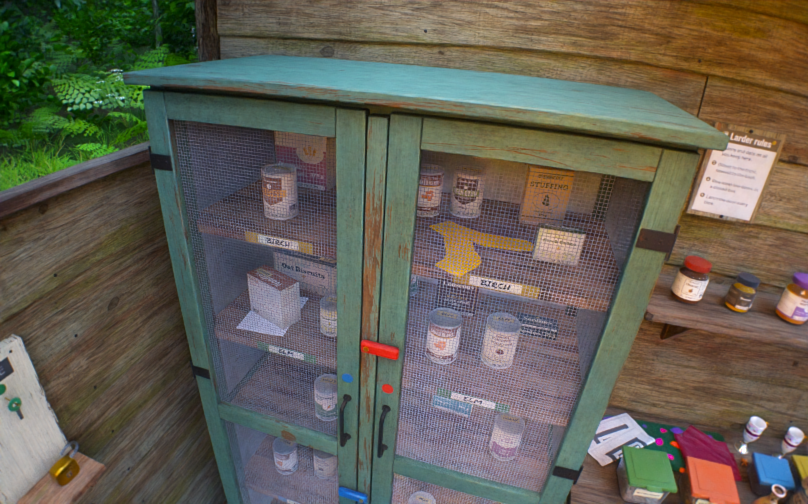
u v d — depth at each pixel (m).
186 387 1.453
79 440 1.042
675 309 1.009
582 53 1.021
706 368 1.264
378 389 0.956
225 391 1.148
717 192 1.031
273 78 0.739
